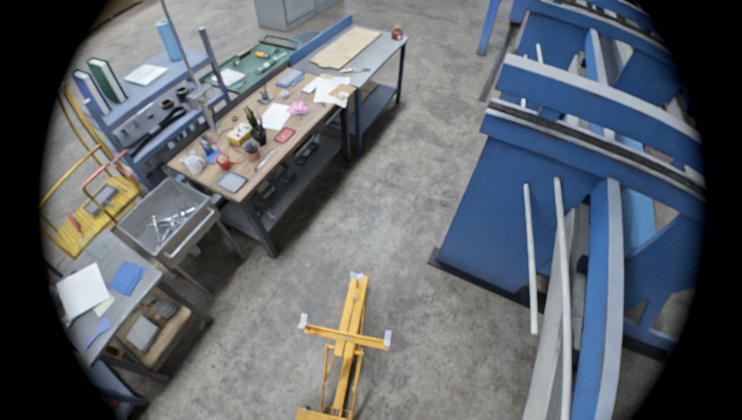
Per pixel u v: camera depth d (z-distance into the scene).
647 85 2.426
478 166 1.579
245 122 2.208
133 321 1.862
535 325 1.055
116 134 1.981
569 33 2.493
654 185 1.119
